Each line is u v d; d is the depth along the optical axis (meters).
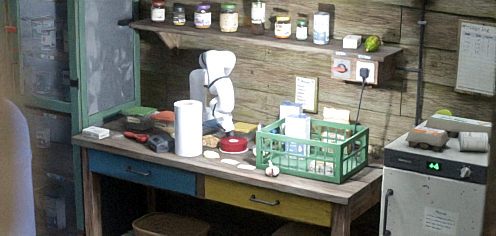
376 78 4.152
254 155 4.383
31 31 4.805
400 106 4.368
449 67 4.195
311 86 4.557
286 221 4.853
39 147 5.426
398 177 3.842
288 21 4.578
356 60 4.184
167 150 4.422
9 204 0.217
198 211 5.151
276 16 4.431
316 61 4.546
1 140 0.213
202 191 4.322
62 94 5.278
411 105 4.336
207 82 4.699
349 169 4.173
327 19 4.306
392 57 4.169
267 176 4.112
